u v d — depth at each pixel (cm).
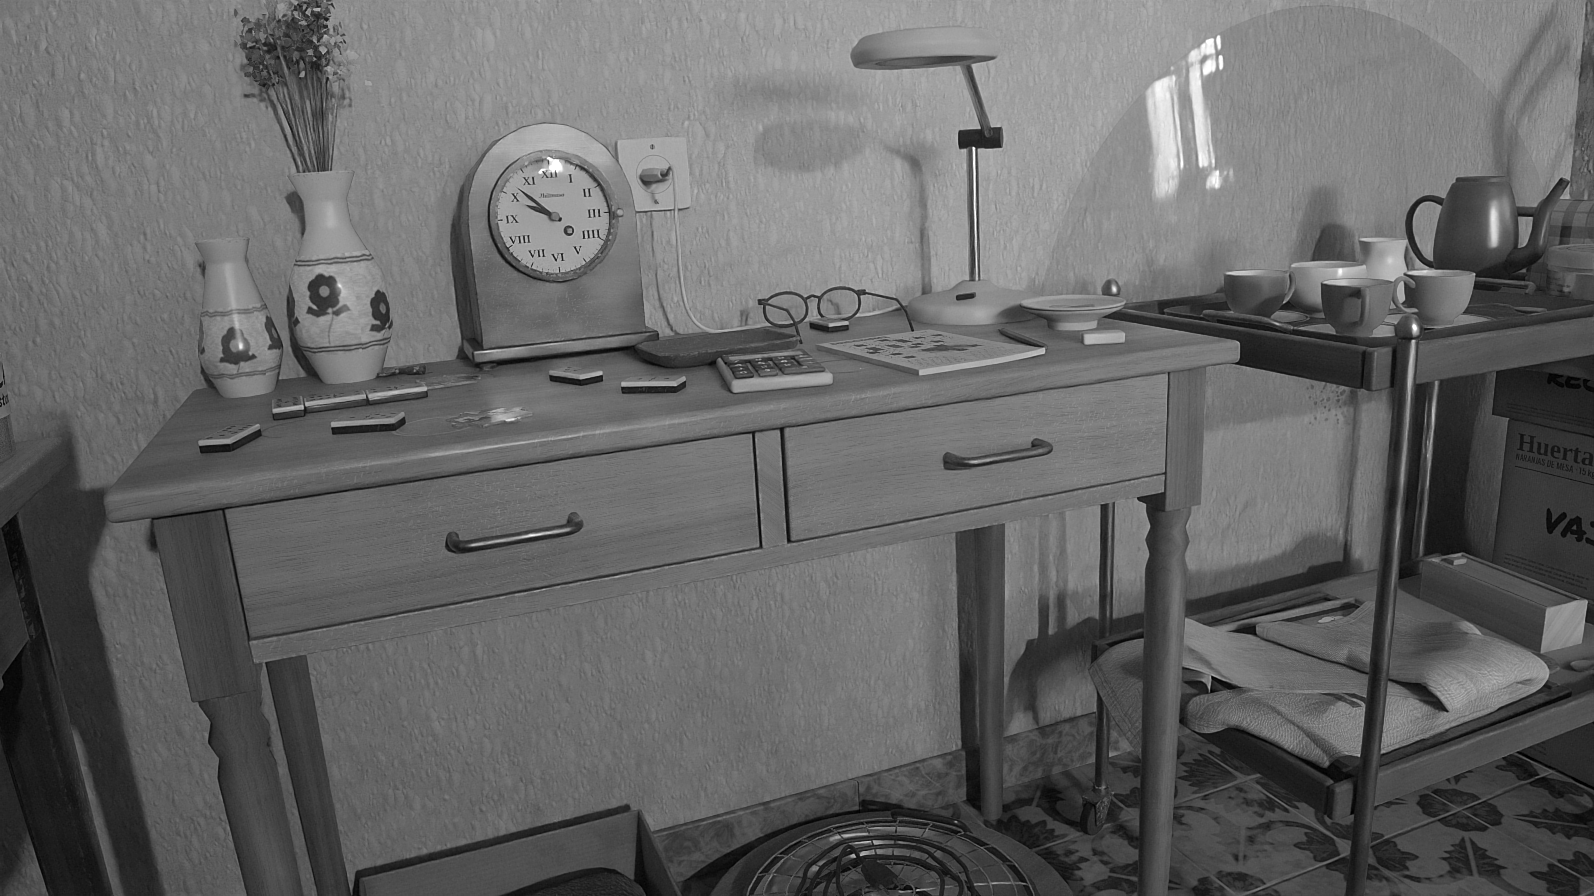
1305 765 107.9
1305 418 167.9
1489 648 120.9
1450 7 161.7
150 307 106.3
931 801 154.8
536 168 105.4
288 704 111.9
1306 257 161.1
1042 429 97.8
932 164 134.9
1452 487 184.8
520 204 105.6
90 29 99.2
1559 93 174.8
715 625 137.3
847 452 90.9
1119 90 142.7
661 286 125.4
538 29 114.4
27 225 100.7
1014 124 138.0
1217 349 100.7
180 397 109.0
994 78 135.6
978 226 124.4
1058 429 98.5
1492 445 186.6
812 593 141.6
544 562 83.2
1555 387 145.5
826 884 125.5
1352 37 155.7
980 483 96.5
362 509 77.3
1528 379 149.1
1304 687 121.9
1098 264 147.3
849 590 143.6
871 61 96.4
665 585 87.6
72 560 108.3
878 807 151.5
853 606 144.3
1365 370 93.8
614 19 117.1
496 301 106.7
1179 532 107.3
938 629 150.2
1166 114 146.3
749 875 134.8
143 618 112.0
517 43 113.9
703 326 121.1
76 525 107.8
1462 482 185.6
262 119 106.5
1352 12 154.7
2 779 109.9
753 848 145.2
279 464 74.1
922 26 130.5
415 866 123.2
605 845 131.7
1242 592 170.8
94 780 113.4
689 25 120.2
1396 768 106.4
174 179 104.7
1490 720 114.8
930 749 154.2
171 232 105.6
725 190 125.8
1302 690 121.2
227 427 82.5
